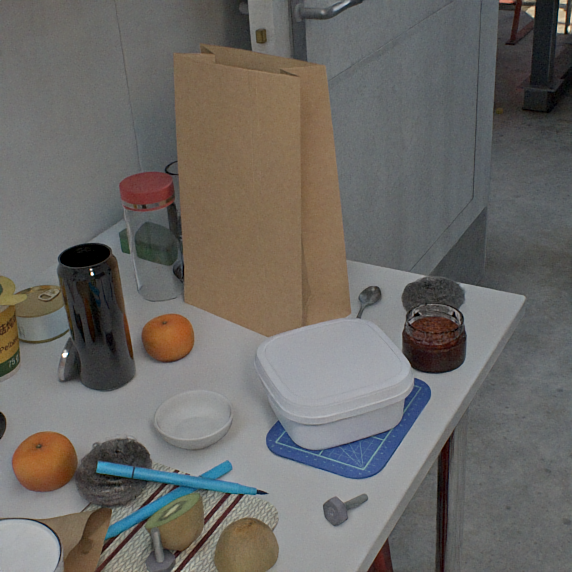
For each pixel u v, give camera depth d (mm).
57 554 631
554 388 2212
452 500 1294
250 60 1066
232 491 877
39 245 1313
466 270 2522
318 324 1016
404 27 1814
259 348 982
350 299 1199
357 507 865
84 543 828
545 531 1811
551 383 2230
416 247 2130
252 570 788
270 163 1028
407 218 2040
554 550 1767
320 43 1518
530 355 2338
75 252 1020
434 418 974
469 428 2101
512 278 2684
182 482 869
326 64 1552
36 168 1277
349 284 1234
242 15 1657
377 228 1897
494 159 3473
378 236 1911
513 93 4124
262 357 966
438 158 2143
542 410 2142
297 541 832
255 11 1380
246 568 786
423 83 1964
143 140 1475
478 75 2276
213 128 1067
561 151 3501
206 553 820
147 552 826
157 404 1025
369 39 1682
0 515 885
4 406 1040
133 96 1432
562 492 1902
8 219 1250
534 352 2349
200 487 873
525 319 2487
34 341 1148
